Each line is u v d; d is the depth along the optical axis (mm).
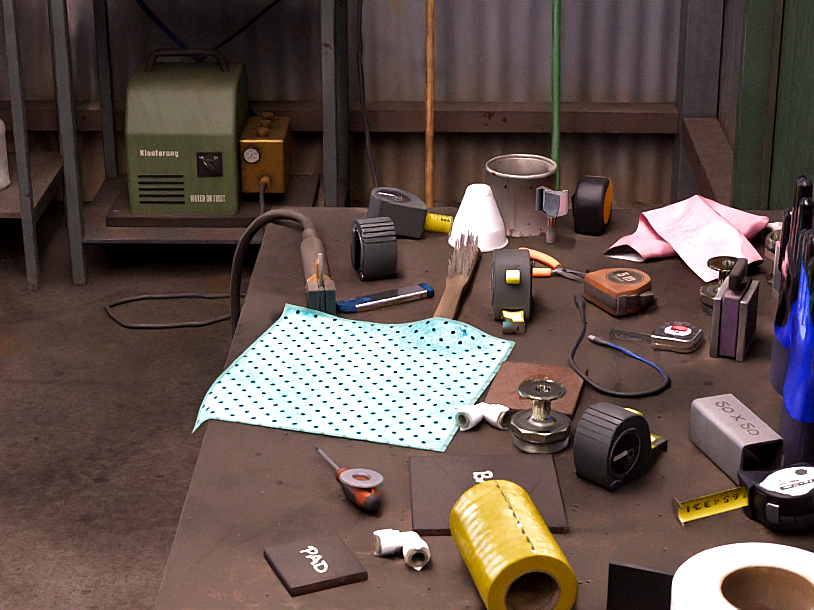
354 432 1862
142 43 4970
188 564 1617
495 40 4929
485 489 1584
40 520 3405
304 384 1973
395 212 2389
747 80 3824
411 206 2389
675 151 4970
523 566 1477
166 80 4517
